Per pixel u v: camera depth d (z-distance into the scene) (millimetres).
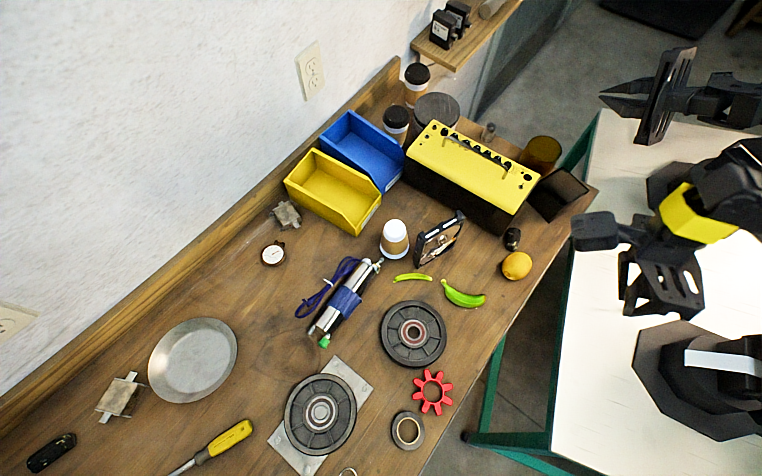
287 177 910
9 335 662
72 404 782
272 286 880
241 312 855
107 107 572
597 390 857
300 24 763
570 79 2396
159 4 553
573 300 939
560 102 2322
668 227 480
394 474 734
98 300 759
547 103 2319
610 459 807
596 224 517
